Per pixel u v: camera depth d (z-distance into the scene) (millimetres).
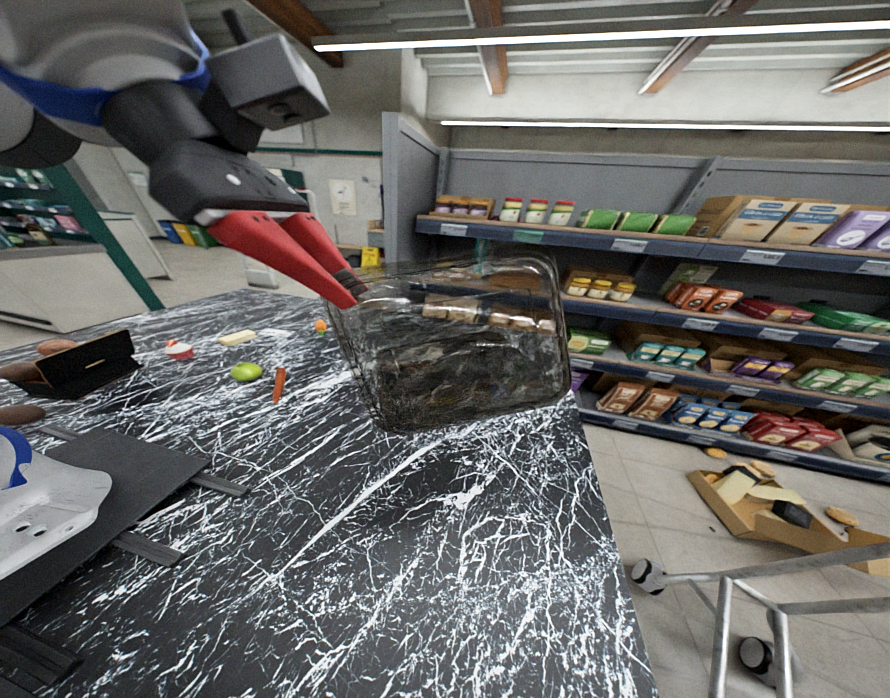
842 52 3042
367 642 325
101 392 682
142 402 660
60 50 107
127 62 121
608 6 2721
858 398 1255
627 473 1363
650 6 2663
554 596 376
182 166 122
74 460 489
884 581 1007
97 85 121
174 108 133
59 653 292
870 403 1212
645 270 1524
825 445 1364
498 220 1279
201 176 126
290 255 164
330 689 292
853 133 4660
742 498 1276
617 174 1284
